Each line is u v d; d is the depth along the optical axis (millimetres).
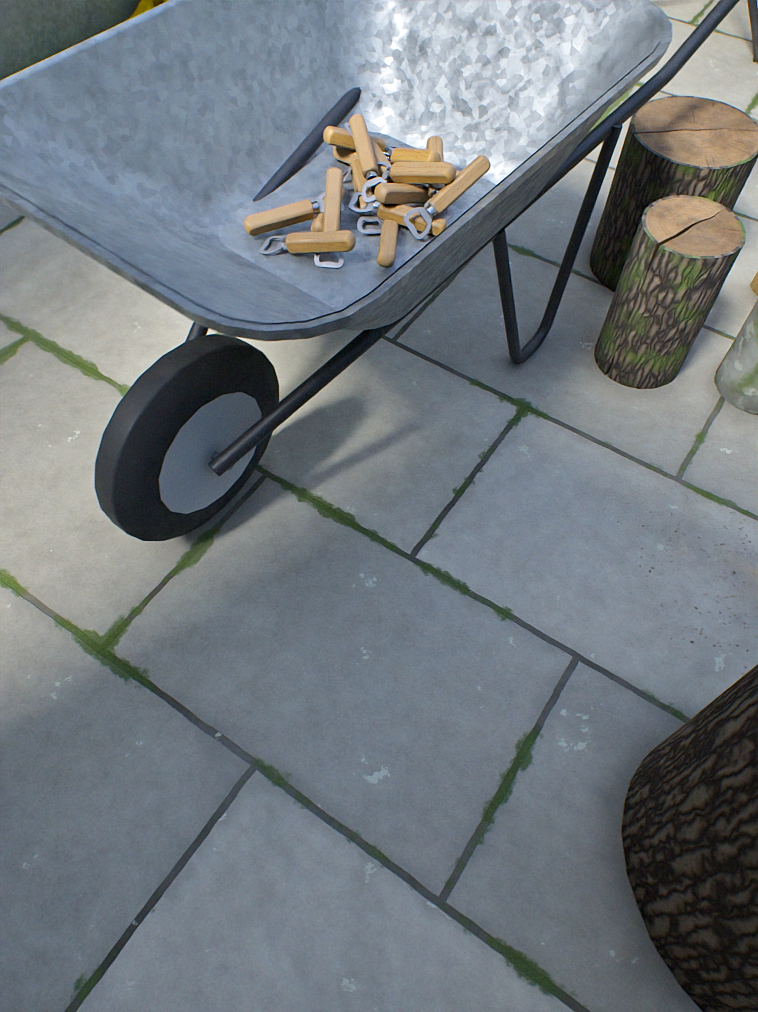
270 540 1237
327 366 1085
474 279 1603
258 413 1161
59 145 980
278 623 1154
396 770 1035
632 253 1270
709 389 1434
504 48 1186
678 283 1225
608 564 1219
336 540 1238
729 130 1383
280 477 1308
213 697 1089
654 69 2090
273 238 1139
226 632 1145
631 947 923
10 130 928
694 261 1188
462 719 1075
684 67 2097
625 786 1027
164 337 1495
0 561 1209
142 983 897
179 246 1004
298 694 1093
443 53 1238
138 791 1016
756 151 1346
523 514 1271
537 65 1167
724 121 1399
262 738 1057
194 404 1019
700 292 1241
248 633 1145
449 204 1118
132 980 898
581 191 1779
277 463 1325
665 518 1270
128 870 963
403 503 1281
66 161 983
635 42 1069
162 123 1078
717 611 1175
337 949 918
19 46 1979
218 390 1046
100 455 996
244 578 1197
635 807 962
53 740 1053
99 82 1001
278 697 1090
